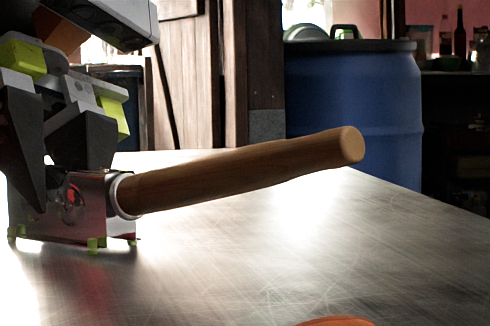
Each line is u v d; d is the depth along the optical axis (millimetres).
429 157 4794
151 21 566
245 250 500
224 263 472
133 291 425
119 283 440
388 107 2322
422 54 4897
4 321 385
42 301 413
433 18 5174
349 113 2317
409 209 604
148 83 3377
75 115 559
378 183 718
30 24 550
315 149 409
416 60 4779
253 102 2243
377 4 5118
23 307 405
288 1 15025
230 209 624
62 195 515
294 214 599
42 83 555
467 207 4772
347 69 2304
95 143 554
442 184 4658
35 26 550
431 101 4982
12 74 524
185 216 604
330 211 605
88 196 504
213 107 2350
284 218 586
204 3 2345
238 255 489
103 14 532
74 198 509
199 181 452
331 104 2325
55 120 568
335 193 676
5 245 534
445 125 4756
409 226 549
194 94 2537
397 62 2332
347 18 5139
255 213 607
